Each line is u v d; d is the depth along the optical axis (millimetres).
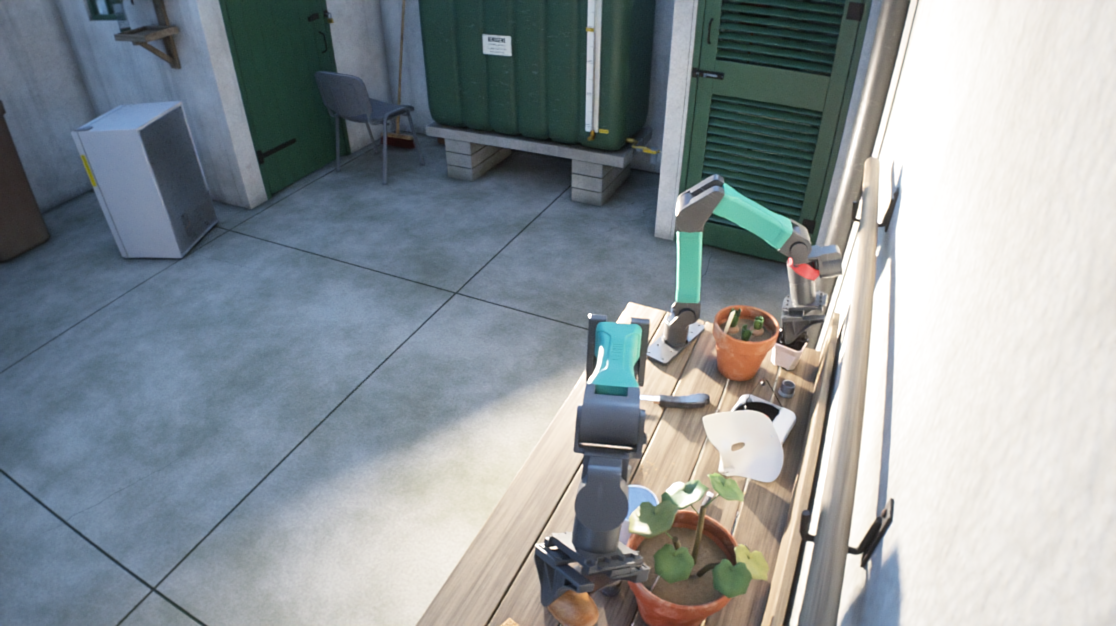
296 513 2160
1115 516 188
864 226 1002
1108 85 273
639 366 938
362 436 2474
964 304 460
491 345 2948
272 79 4002
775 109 3066
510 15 3605
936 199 674
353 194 4308
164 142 3360
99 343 2946
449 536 2100
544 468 1278
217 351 2904
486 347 2936
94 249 3746
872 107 1510
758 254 3554
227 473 2298
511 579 1071
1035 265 327
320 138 4573
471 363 2843
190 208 3682
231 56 3652
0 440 2382
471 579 1069
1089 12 312
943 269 561
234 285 3377
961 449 376
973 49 627
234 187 4098
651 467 1278
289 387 2704
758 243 3517
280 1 3862
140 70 3870
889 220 1051
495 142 4167
